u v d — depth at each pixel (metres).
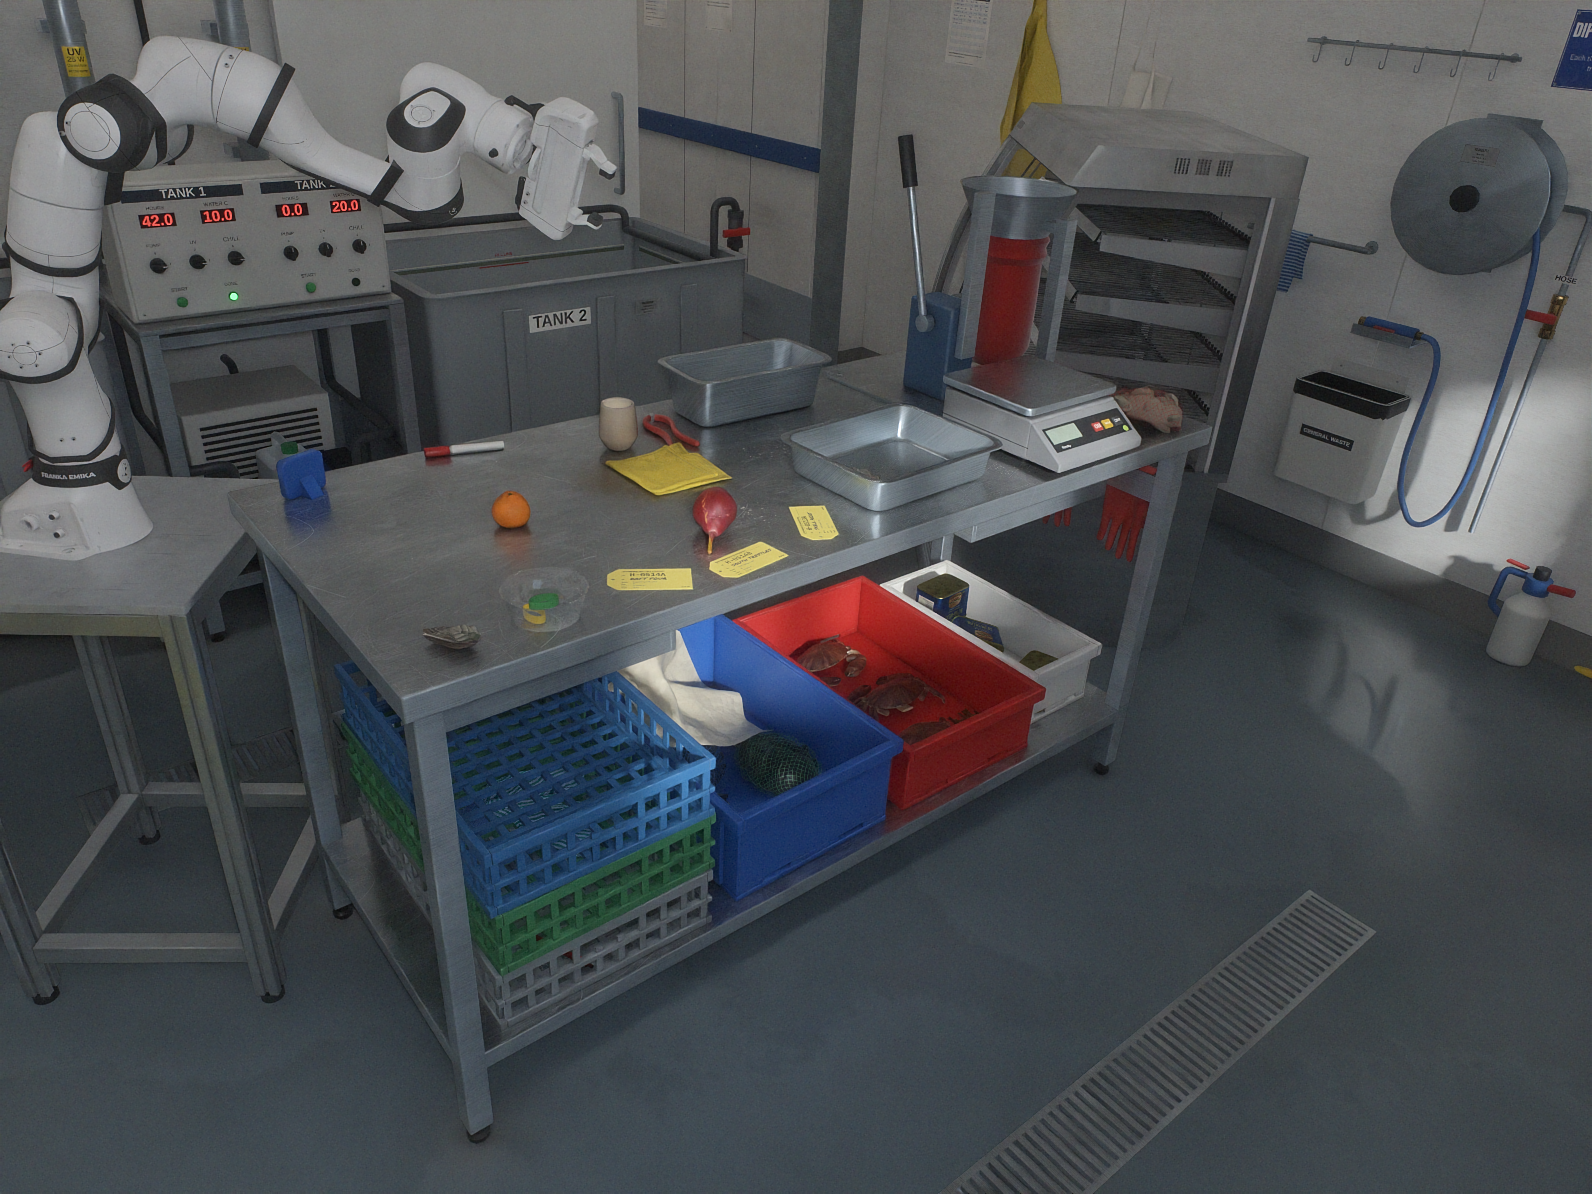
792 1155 1.828
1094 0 3.893
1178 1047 2.055
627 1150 1.820
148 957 1.963
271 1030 1.983
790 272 5.396
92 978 2.059
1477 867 2.523
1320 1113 1.949
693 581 1.623
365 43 3.382
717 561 1.678
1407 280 3.355
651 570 1.643
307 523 1.717
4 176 3.014
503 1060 1.954
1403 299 3.378
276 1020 2.001
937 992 2.134
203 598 1.698
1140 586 2.487
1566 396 3.118
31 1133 1.792
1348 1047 2.074
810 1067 1.975
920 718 2.543
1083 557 3.124
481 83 3.645
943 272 3.587
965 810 2.600
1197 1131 1.906
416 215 1.632
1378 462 3.474
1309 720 2.995
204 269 2.700
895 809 2.283
